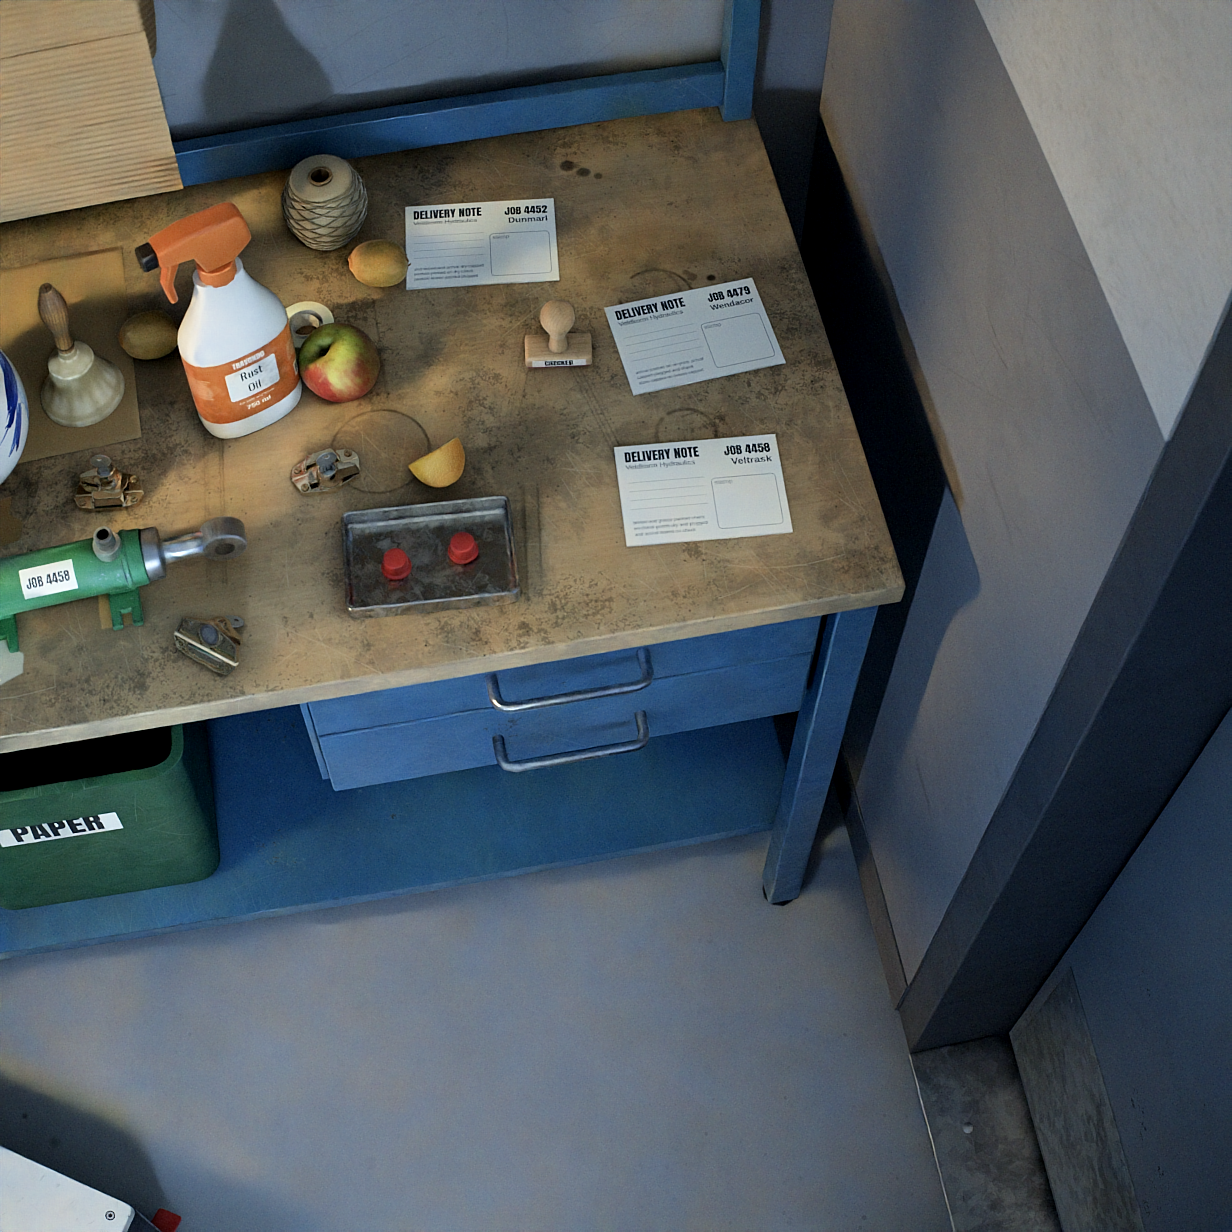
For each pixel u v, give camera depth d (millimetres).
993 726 1764
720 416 1750
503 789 2327
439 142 1884
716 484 1711
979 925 1927
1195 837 1637
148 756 2339
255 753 2349
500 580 1662
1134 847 1803
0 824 1995
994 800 1798
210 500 1705
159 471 1720
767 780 2334
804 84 1969
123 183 1566
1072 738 1548
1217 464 1175
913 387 1843
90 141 1513
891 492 1996
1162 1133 1820
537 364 1767
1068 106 1306
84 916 2241
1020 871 1791
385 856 2284
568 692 1716
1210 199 1107
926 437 1828
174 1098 2312
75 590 1609
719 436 1739
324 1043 2351
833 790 2523
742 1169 2275
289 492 1709
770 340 1790
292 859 2281
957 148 1572
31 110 1467
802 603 1656
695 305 1810
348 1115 2305
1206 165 1103
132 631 1639
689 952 2413
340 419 1748
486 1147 2287
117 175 1556
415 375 1772
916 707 2041
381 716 1755
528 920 2433
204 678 1617
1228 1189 1655
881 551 1681
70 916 2241
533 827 2303
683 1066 2339
